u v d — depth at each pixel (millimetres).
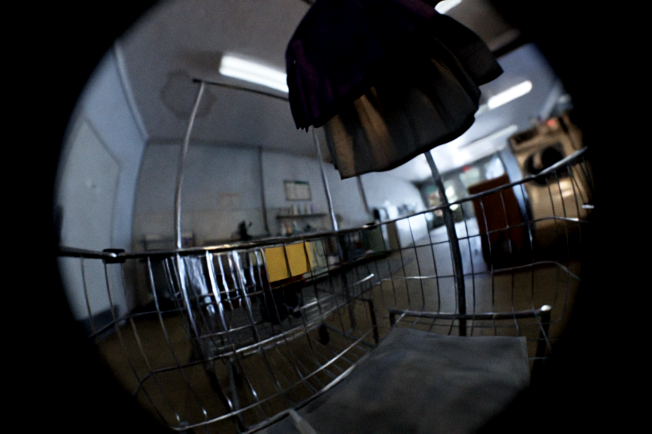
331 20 268
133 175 1441
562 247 517
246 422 279
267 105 2154
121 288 952
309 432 87
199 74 1250
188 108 1646
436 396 78
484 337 152
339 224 3798
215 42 966
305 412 121
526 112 2162
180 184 471
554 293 324
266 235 2778
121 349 436
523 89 1405
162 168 1874
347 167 388
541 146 679
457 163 6242
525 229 999
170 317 1238
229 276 1999
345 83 253
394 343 230
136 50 546
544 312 123
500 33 697
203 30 781
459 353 138
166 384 348
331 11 264
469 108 170
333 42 270
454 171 7248
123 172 1172
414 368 124
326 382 511
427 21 117
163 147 1913
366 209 4775
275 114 2393
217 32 869
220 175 2521
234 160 2746
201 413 265
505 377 57
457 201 344
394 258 3152
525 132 786
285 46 1285
